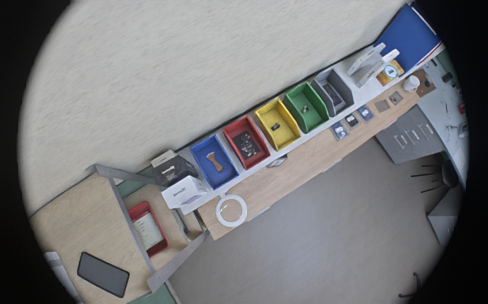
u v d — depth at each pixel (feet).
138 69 1.069
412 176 6.942
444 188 6.876
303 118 2.301
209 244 6.448
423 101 4.917
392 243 6.413
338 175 7.031
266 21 1.290
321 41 1.961
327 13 1.559
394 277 6.103
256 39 1.409
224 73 1.571
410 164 7.131
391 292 5.964
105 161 1.695
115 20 0.759
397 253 6.318
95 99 1.063
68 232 1.582
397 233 6.497
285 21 1.391
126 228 1.607
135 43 0.917
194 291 6.064
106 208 1.645
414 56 2.344
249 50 1.482
